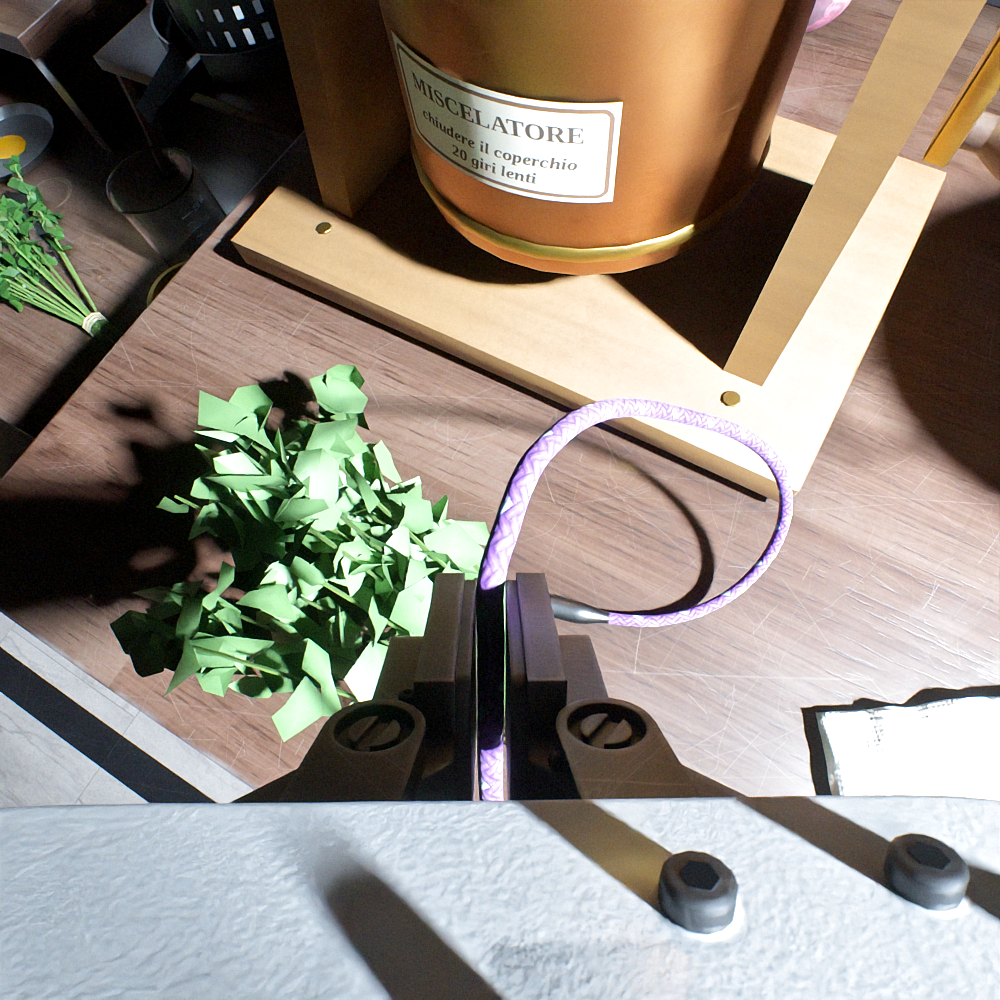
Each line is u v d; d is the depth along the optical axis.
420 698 0.083
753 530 0.287
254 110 0.474
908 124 0.177
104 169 0.637
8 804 1.121
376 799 0.065
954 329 0.314
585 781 0.068
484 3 0.168
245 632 0.287
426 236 0.321
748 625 0.273
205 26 0.463
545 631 0.096
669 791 0.066
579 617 0.268
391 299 0.310
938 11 0.154
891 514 0.285
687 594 0.280
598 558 0.288
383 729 0.079
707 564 0.283
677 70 0.181
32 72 0.698
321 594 0.291
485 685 0.116
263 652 0.239
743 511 0.290
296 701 0.203
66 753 1.145
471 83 0.195
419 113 0.227
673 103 0.191
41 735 1.159
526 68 0.181
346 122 0.291
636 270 0.306
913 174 0.315
